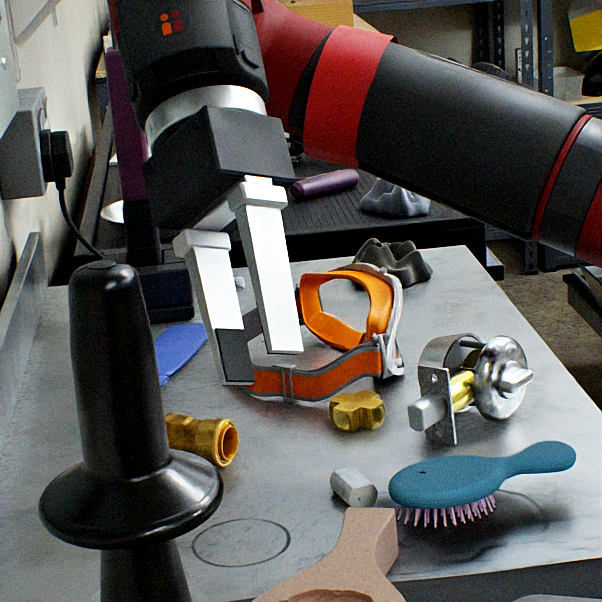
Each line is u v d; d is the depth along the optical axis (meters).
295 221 1.573
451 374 0.987
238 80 0.768
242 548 0.832
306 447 0.967
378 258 1.307
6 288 1.287
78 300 0.479
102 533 0.485
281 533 0.847
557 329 3.658
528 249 4.109
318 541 0.833
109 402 0.487
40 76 1.801
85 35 2.767
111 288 0.476
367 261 1.310
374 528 0.773
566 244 0.861
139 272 1.241
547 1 3.889
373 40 0.906
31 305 1.249
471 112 0.859
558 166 0.840
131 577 0.513
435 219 1.499
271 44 0.919
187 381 1.111
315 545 0.828
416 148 0.872
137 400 0.489
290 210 1.621
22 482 0.949
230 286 0.772
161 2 0.736
